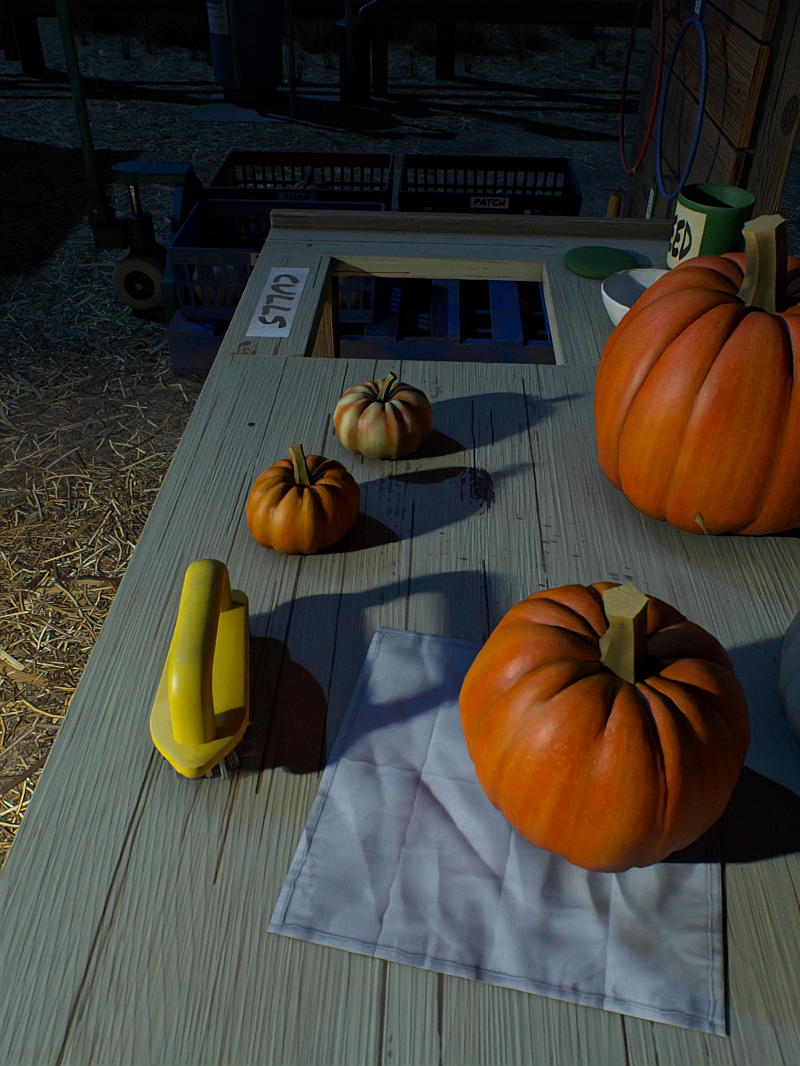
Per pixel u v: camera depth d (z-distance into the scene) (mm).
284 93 5224
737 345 674
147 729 625
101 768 599
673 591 738
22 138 4538
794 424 679
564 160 3181
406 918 520
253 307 1135
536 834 497
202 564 632
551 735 464
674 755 456
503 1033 473
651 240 1321
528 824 495
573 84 5484
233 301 2667
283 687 656
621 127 1985
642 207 1971
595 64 5780
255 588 736
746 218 1152
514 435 915
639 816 460
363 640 693
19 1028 471
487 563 763
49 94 5214
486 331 2758
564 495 838
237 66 4768
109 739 618
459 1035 472
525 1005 484
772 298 709
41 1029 471
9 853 550
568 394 978
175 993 487
